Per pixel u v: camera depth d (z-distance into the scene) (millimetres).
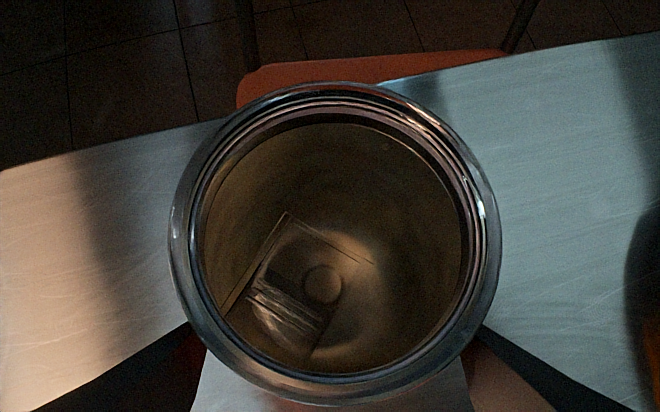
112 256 214
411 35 1161
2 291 206
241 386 199
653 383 206
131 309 207
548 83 253
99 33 1126
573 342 211
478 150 238
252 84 586
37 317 203
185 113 1068
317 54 1132
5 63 1092
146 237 217
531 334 211
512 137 241
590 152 241
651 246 227
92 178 225
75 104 1063
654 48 266
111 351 201
